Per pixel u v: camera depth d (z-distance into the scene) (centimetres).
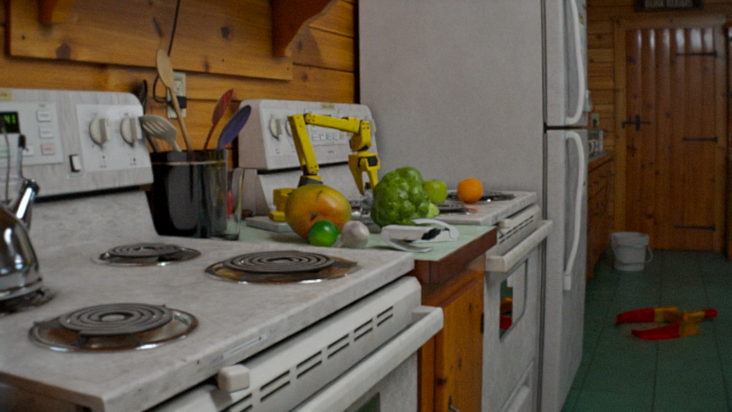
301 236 145.2
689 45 609.8
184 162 148.4
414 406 125.7
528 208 226.8
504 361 194.7
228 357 73.4
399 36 255.9
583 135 288.7
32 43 128.5
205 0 179.4
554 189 237.9
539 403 245.8
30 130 118.1
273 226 161.6
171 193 150.0
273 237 153.4
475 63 245.7
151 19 160.5
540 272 242.0
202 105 183.3
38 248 119.2
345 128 167.8
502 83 242.5
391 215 153.2
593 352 350.0
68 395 58.1
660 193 630.4
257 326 79.3
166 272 112.2
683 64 613.4
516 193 237.5
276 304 91.5
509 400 206.2
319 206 141.7
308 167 164.6
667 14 617.1
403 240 147.3
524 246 189.2
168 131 144.7
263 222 165.1
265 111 192.1
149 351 71.1
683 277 514.6
